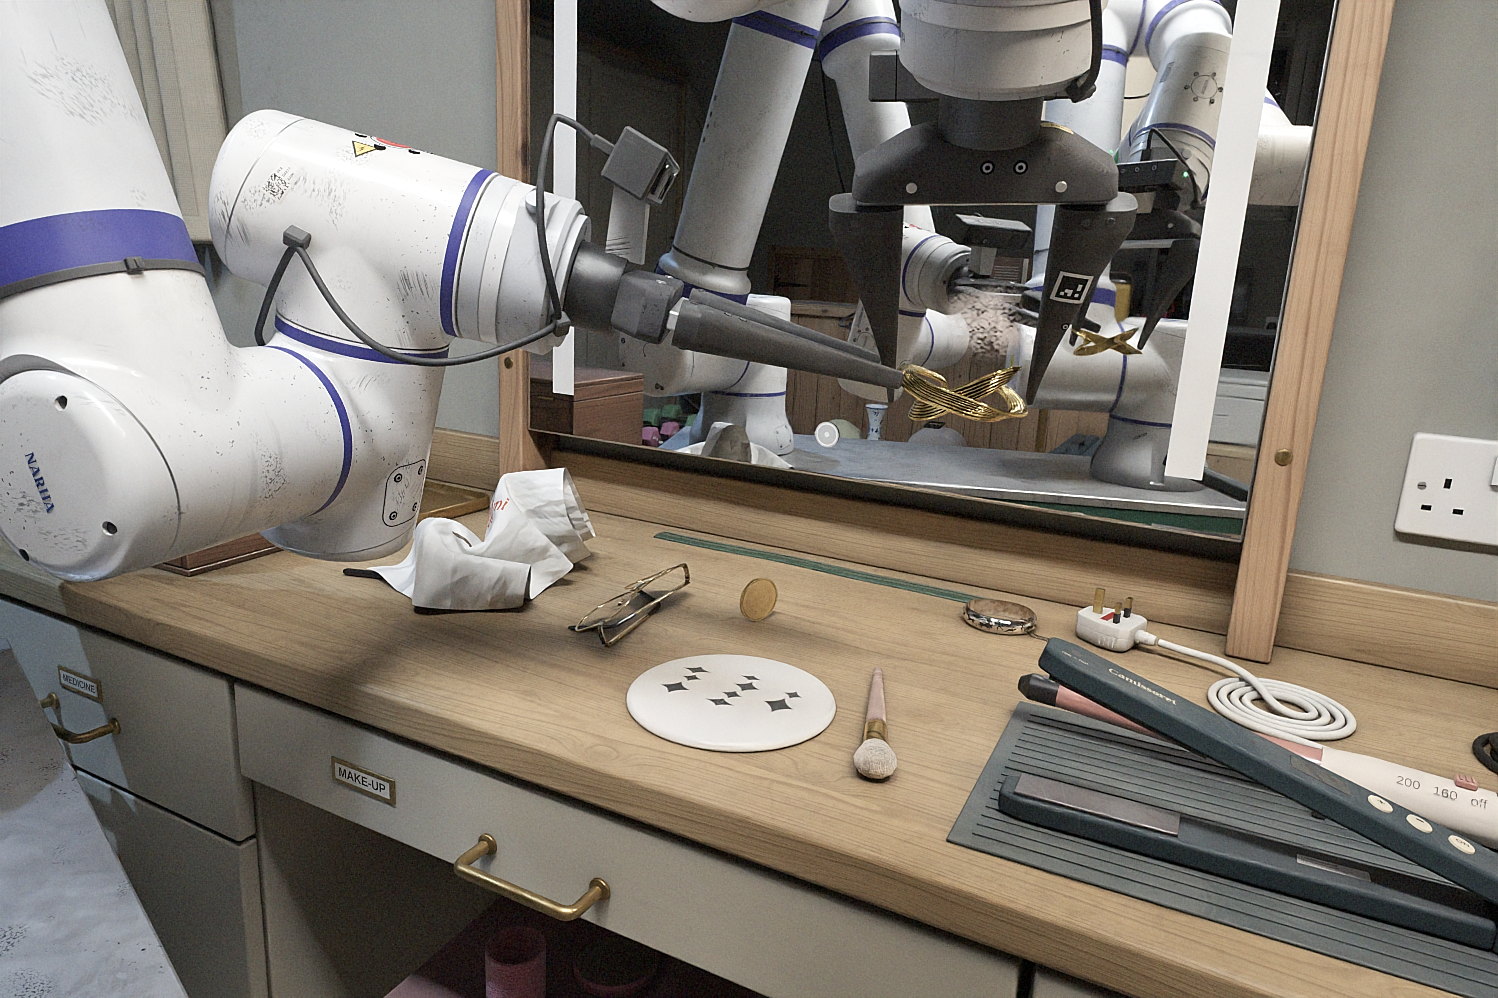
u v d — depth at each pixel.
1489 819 0.560
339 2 1.280
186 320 0.465
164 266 0.459
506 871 0.686
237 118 1.407
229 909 0.858
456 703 0.694
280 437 0.501
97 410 0.422
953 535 1.007
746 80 0.970
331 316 0.552
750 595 0.870
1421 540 0.838
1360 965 0.474
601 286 0.572
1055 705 0.683
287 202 0.533
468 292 0.551
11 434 0.433
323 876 0.916
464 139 1.227
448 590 0.850
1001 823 0.576
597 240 1.085
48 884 0.541
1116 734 0.694
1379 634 0.847
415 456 0.612
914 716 0.712
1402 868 0.551
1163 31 0.797
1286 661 0.853
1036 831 0.570
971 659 0.821
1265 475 0.814
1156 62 0.803
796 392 1.008
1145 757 0.665
